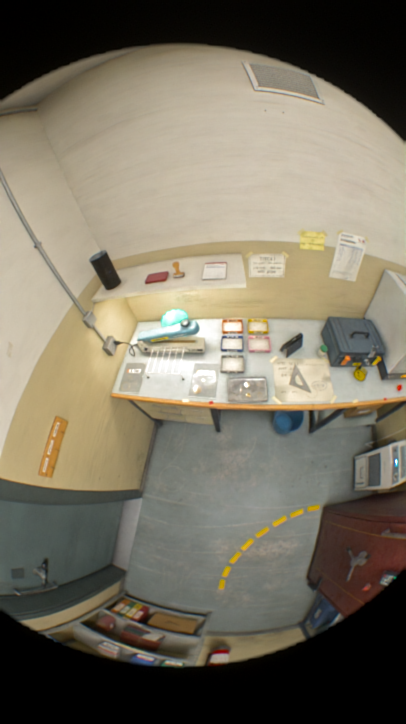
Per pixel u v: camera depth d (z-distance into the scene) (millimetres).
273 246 792
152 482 1534
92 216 790
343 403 741
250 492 1289
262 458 1440
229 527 1140
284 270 885
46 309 680
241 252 870
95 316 962
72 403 840
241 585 713
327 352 915
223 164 511
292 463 1326
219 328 1237
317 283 878
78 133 355
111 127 362
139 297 1274
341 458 1167
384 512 305
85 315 906
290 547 846
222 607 555
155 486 1505
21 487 459
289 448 1414
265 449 1479
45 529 584
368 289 750
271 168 467
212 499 1334
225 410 1800
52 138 334
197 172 565
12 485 421
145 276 927
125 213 776
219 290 1111
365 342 726
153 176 601
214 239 843
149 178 610
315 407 789
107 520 1147
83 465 859
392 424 858
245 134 360
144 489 1503
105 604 475
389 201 266
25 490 472
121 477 1205
